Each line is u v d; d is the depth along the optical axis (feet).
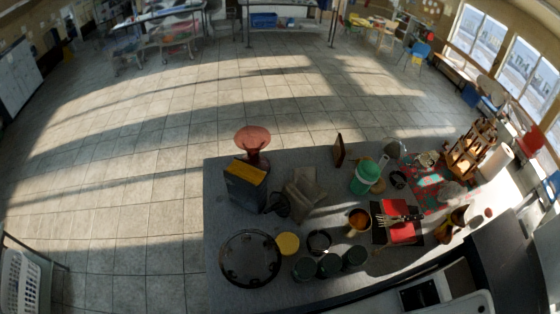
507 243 1.420
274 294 1.889
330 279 1.985
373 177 2.243
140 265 4.567
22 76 8.674
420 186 2.692
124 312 3.776
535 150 6.057
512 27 5.216
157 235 5.098
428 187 2.687
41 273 3.121
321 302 1.612
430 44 13.443
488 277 1.240
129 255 4.677
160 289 4.287
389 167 2.879
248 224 2.316
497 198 2.604
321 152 2.976
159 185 6.009
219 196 2.504
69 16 20.571
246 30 12.232
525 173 6.488
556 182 4.513
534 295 0.931
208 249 2.123
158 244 4.956
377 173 2.288
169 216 5.448
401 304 1.733
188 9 10.030
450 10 9.781
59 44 14.074
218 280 1.940
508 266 1.259
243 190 2.095
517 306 0.952
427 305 1.413
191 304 4.173
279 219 2.367
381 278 1.974
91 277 4.113
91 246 4.632
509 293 1.077
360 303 1.799
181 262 4.748
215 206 2.424
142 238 5.000
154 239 5.024
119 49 9.586
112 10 14.552
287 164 2.825
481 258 1.368
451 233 1.975
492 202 2.552
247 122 7.739
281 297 1.873
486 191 2.691
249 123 7.710
